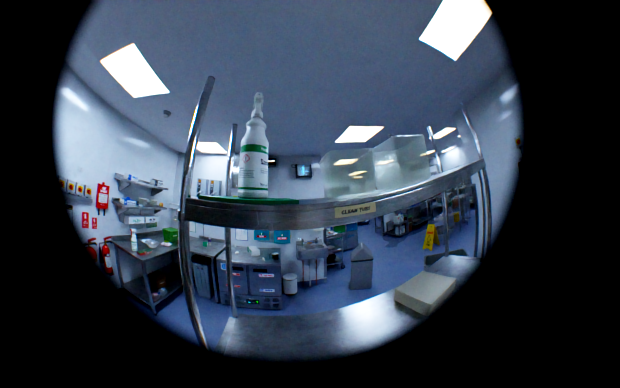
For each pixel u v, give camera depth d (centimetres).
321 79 101.6
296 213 22.9
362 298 109.9
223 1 48.9
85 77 51.3
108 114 97.6
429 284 19.9
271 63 87.7
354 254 173.1
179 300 80.6
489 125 75.0
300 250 181.9
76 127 49.5
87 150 64.0
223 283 121.7
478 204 74.4
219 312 85.1
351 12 55.4
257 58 83.4
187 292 13.4
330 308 104.0
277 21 62.0
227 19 58.0
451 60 65.2
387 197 24.4
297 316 28.8
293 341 15.1
